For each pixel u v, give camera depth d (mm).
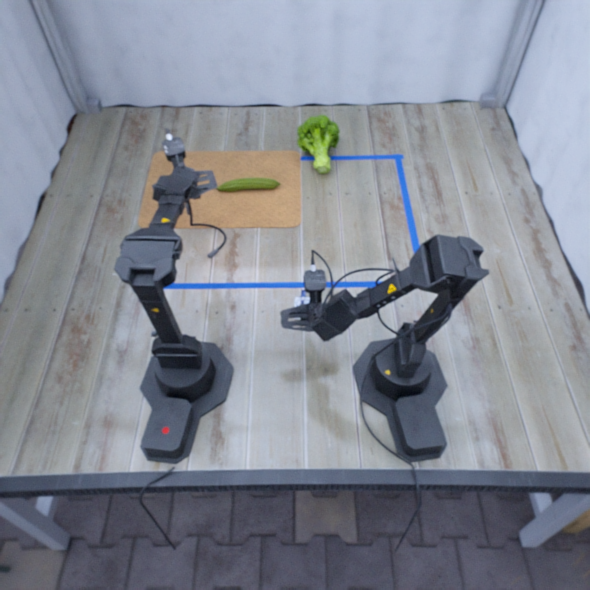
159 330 1090
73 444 1213
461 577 1686
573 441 1204
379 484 1155
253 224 1608
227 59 1834
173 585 1680
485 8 1724
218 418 1242
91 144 1845
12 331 1395
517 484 1152
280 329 1385
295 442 1205
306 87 1923
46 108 1733
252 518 1787
